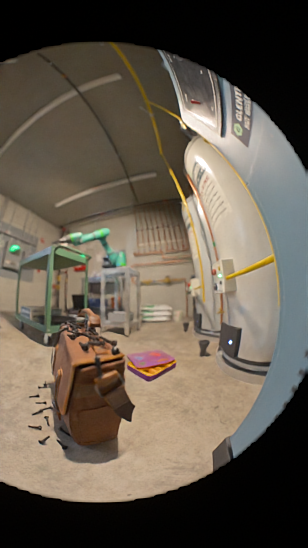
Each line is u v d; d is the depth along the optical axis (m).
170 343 0.970
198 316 1.016
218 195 0.453
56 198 2.895
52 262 1.031
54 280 4.141
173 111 0.658
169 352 0.784
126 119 1.004
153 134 1.187
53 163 1.859
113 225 3.546
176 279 2.441
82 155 1.741
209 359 0.512
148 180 2.245
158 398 0.330
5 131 0.906
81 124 1.119
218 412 0.125
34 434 0.141
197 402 0.228
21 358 0.641
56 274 4.162
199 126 0.130
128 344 1.076
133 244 3.181
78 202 3.100
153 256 2.901
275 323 0.150
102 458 0.086
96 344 0.281
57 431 0.177
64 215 3.655
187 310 2.246
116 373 0.193
